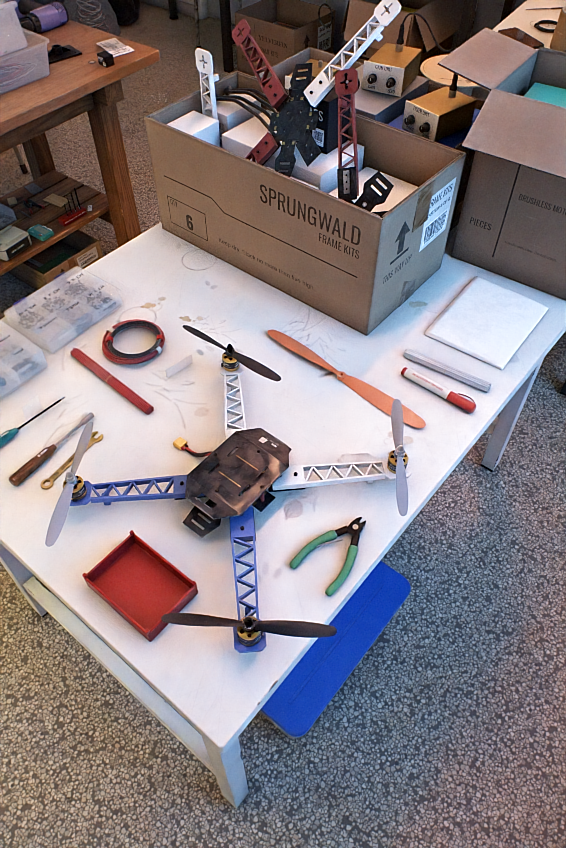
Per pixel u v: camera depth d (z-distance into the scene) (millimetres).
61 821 1327
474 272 1271
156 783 1371
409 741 1422
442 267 1281
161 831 1316
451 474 1877
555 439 1958
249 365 1020
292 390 1072
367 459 982
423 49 3016
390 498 937
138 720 1451
